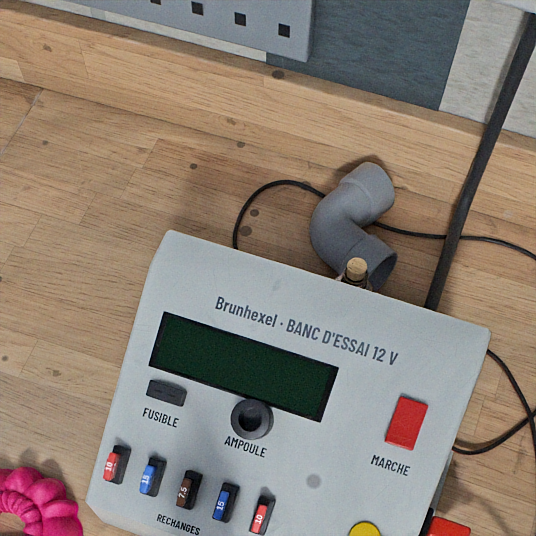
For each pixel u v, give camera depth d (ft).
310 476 1.478
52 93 2.152
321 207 1.859
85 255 1.964
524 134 1.793
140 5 1.760
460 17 1.545
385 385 1.422
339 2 1.613
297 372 1.442
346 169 2.045
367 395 1.431
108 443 1.537
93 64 1.994
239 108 1.967
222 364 1.464
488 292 1.938
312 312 1.421
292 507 1.495
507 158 1.807
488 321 1.909
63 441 1.791
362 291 1.437
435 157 1.888
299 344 1.436
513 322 1.909
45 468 1.768
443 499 1.751
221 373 1.467
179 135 2.101
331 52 1.747
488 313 1.917
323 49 1.747
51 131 2.104
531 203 1.917
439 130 1.801
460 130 1.783
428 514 1.539
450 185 1.962
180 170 2.059
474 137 1.783
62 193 2.031
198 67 1.879
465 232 1.999
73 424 1.805
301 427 1.464
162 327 1.472
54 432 1.798
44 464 1.771
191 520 1.536
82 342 1.879
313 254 1.970
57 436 1.795
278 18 1.664
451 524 1.536
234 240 1.968
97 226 1.995
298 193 2.036
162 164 2.066
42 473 1.764
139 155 2.076
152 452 1.524
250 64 1.847
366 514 1.473
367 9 1.605
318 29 1.698
